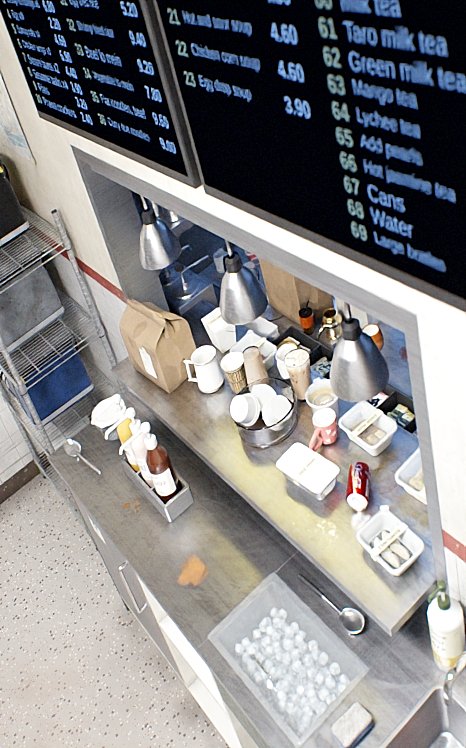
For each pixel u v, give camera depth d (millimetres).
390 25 1117
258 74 1451
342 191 1409
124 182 2471
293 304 3148
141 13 1711
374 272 1565
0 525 4257
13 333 3534
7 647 3640
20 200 3738
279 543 2427
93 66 2070
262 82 1453
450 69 1064
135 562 2541
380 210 1343
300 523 2256
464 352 1447
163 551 2540
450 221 1210
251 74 1470
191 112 1740
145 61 1806
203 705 3006
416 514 2161
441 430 1641
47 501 4287
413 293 1490
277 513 2308
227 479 2477
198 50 1587
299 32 1293
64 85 2317
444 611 1879
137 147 2088
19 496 4385
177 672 3115
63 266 3663
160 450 2535
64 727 3252
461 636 1904
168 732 3101
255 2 1353
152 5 1694
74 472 2949
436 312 1459
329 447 2440
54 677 3445
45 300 3581
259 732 2027
